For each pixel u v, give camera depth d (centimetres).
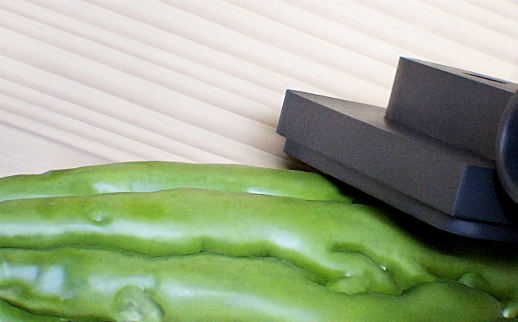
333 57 18.5
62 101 17.1
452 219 13.5
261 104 18.1
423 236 15.3
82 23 17.2
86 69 17.2
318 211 14.9
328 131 15.4
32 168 17.0
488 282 15.6
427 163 13.7
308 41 18.4
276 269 14.4
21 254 13.8
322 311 14.3
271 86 18.2
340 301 14.4
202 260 14.1
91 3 17.2
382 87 18.8
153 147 17.6
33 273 13.8
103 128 17.3
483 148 14.3
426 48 19.1
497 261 15.6
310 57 18.4
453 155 13.7
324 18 18.5
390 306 14.7
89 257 13.9
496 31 19.5
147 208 14.3
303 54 18.4
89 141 17.2
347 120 15.1
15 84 16.9
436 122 15.1
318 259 14.7
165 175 14.9
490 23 19.5
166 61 17.6
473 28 19.4
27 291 13.8
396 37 18.9
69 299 13.8
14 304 13.9
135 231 14.1
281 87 18.3
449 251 15.4
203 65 17.8
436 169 13.6
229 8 18.0
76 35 17.2
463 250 15.5
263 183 15.3
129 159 17.4
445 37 19.2
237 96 18.0
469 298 15.2
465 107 14.7
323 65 18.5
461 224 13.5
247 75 18.1
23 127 16.9
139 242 14.1
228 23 18.0
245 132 18.1
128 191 14.8
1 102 16.8
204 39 17.8
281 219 14.7
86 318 13.9
